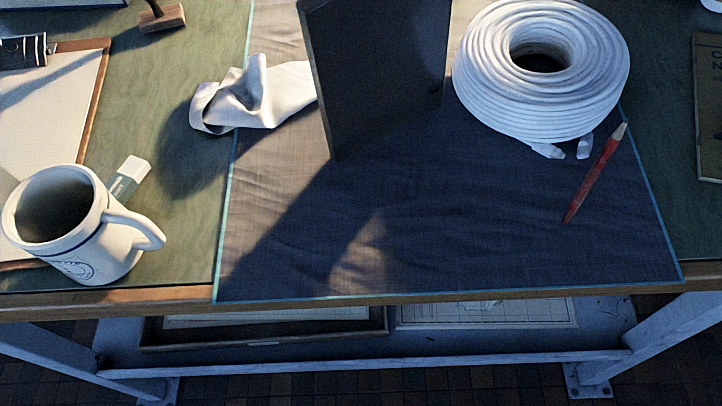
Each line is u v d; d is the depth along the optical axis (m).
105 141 0.552
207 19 0.640
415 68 0.463
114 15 0.657
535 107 0.457
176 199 0.507
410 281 0.444
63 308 0.460
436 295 0.452
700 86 0.521
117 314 0.479
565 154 0.498
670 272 0.430
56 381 1.287
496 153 0.504
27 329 0.790
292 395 1.227
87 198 0.463
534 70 0.555
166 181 0.519
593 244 0.448
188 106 0.568
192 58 0.607
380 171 0.504
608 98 0.463
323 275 0.453
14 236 0.395
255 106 0.539
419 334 0.984
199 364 0.987
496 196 0.480
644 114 0.516
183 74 0.594
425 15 0.417
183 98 0.575
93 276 0.445
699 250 0.440
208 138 0.543
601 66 0.477
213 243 0.479
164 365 0.991
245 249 0.471
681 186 0.472
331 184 0.500
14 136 0.559
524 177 0.488
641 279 0.429
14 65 0.610
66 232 0.474
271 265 0.461
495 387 1.201
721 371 1.183
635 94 0.530
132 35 0.635
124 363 0.999
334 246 0.466
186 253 0.475
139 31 0.638
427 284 0.441
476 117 0.520
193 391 1.249
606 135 0.505
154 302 0.455
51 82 0.597
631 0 0.600
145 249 0.457
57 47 0.629
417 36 0.431
